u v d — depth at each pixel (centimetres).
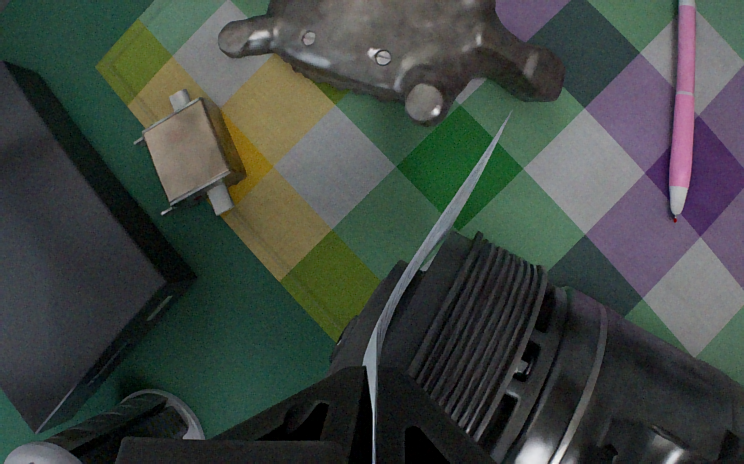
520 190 36.5
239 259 38.4
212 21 38.6
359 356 23.5
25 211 34.9
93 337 34.3
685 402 22.1
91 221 34.3
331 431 9.6
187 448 7.9
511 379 21.4
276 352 38.2
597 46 35.9
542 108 36.3
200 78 38.6
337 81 32.0
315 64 31.4
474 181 24.9
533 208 36.4
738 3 34.8
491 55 30.8
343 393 11.1
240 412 38.4
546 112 36.3
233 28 32.3
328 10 31.0
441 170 37.0
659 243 35.6
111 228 34.1
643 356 23.3
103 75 39.5
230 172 35.4
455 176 36.9
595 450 20.5
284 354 38.1
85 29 39.8
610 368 21.9
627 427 19.1
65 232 34.5
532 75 31.8
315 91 37.8
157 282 33.8
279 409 10.5
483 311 22.1
